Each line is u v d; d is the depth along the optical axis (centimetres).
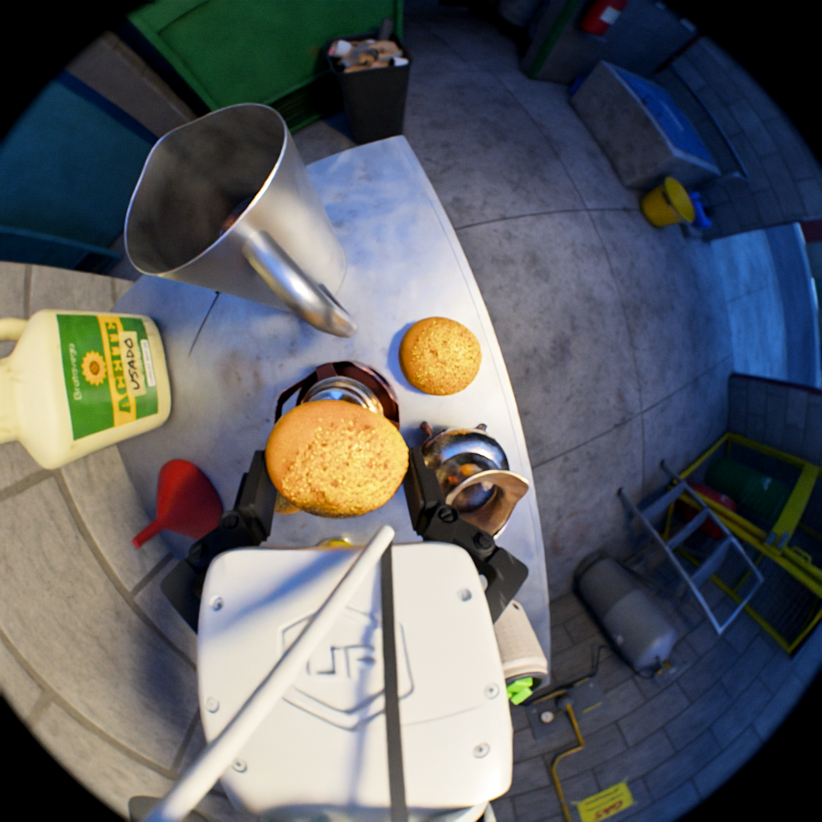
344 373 25.6
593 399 116.5
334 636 6.2
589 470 124.6
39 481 12.0
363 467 11.9
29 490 10.0
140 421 20.6
